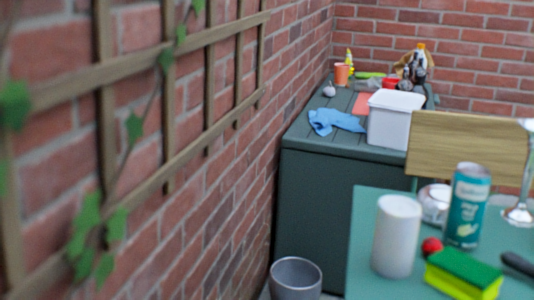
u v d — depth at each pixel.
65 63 0.609
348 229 1.795
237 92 1.250
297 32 1.934
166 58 0.790
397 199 0.837
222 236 1.325
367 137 1.742
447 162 1.482
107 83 0.661
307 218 1.831
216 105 1.150
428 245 0.863
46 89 0.546
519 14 2.554
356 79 2.679
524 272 0.811
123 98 0.751
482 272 0.766
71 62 0.620
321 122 1.872
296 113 2.141
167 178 0.884
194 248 1.133
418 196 1.016
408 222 0.783
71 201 0.655
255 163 1.573
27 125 0.559
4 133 0.506
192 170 1.057
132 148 0.733
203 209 1.154
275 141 1.814
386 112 1.680
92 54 0.661
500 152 1.450
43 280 0.582
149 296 0.936
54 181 0.618
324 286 1.887
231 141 1.304
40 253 0.606
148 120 0.837
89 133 0.679
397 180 1.693
